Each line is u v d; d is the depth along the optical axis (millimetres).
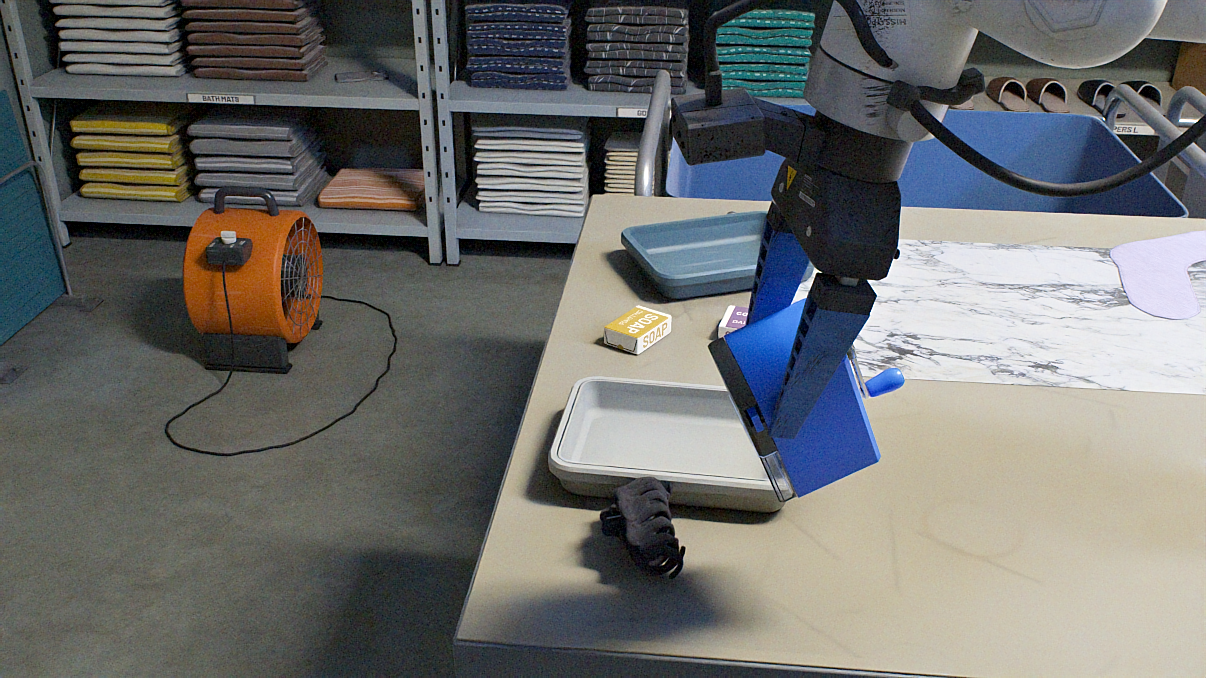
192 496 2372
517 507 909
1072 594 819
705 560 852
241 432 2590
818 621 793
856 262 617
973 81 599
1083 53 518
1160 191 1669
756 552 860
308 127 3566
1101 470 959
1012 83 3283
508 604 807
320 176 3675
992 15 536
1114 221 1455
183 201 3540
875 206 616
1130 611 804
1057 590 823
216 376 2816
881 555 858
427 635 2008
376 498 2368
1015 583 830
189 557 2196
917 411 1042
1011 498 923
